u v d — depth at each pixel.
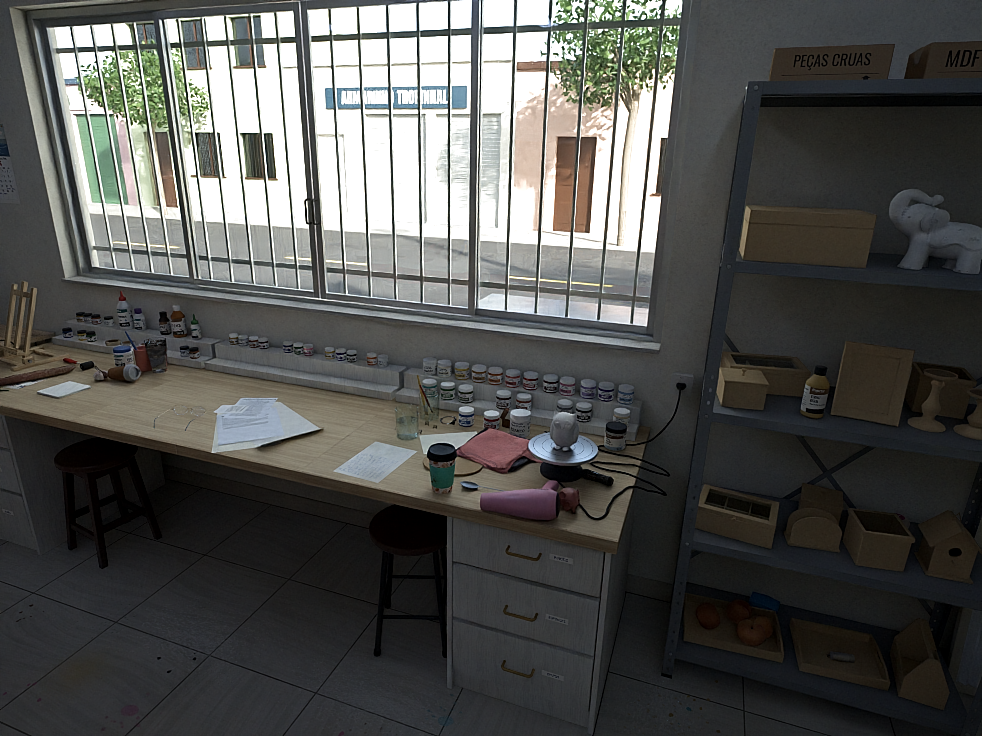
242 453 2.032
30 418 2.320
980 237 1.524
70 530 2.717
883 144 1.806
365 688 2.071
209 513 3.048
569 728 1.943
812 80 1.480
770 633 2.115
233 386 2.609
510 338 2.407
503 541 1.812
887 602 2.209
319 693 2.049
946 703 1.919
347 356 2.627
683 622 2.231
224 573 2.618
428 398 2.434
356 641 2.271
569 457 1.861
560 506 1.765
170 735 1.889
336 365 2.630
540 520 1.695
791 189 1.922
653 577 2.509
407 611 2.425
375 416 2.343
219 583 2.557
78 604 2.422
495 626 1.922
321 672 2.131
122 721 1.932
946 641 2.179
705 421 1.821
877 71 1.516
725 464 2.262
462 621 1.971
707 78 1.910
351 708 1.995
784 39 1.812
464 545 1.867
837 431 1.703
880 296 1.926
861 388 1.772
